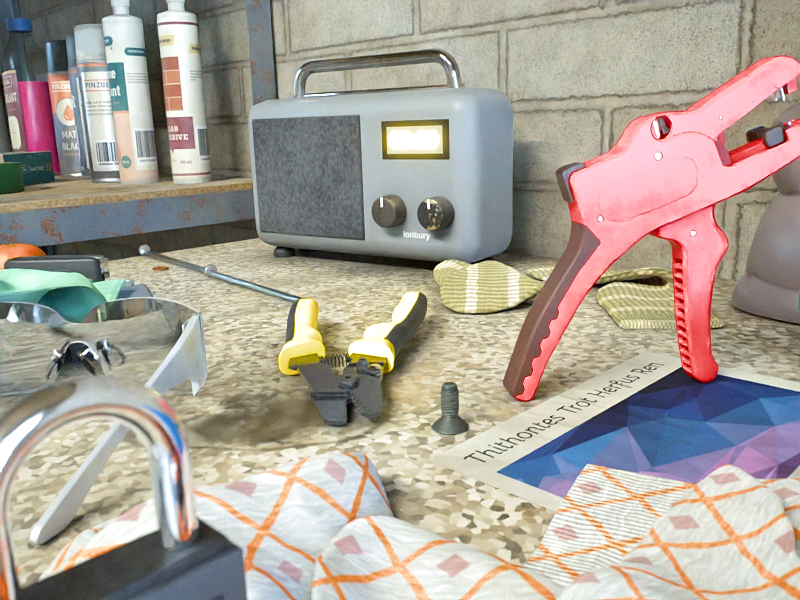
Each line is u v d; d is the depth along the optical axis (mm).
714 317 446
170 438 122
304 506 207
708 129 320
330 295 561
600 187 317
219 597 129
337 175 648
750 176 326
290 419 322
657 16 583
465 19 718
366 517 215
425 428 310
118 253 1398
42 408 107
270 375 383
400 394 350
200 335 328
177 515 125
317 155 656
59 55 1127
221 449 296
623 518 230
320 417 325
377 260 701
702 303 338
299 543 197
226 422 321
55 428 108
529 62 675
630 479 255
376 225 637
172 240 1234
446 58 606
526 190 704
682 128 318
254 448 296
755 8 532
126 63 936
